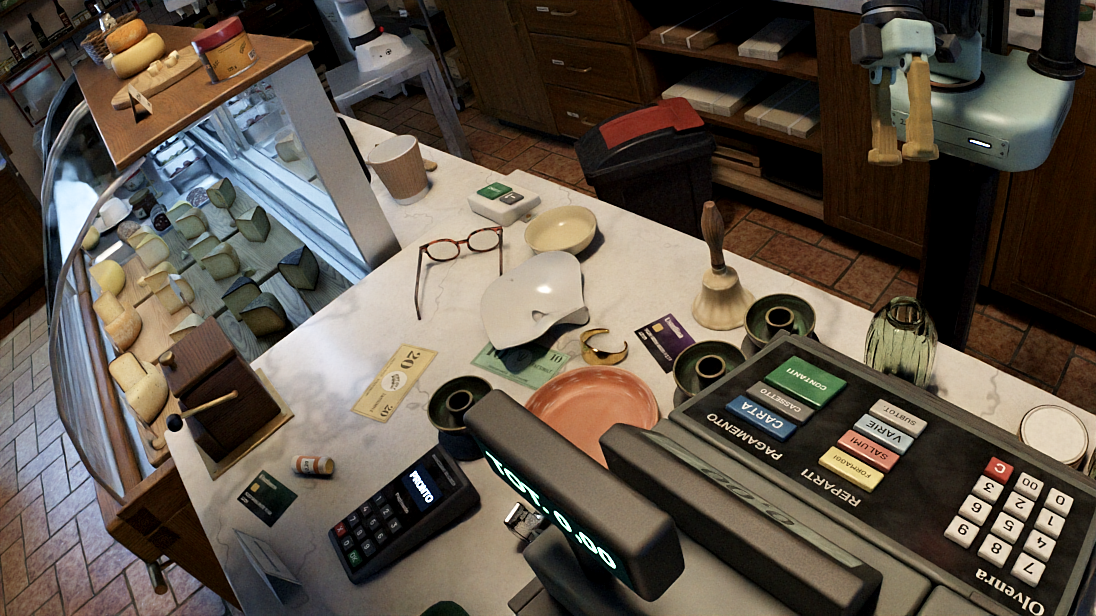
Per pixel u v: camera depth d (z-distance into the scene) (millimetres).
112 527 948
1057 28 706
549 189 1139
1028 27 1221
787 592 363
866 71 1629
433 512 678
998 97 737
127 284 1570
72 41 3716
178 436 924
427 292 1016
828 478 445
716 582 405
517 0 2579
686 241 944
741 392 536
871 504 420
